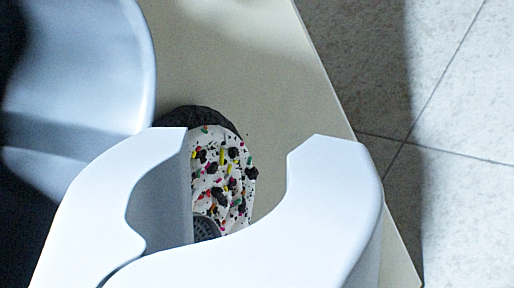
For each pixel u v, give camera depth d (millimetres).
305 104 635
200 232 438
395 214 919
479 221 877
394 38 1077
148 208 255
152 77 370
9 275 401
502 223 866
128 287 204
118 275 208
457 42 1036
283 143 624
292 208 231
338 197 237
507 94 962
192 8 527
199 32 536
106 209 231
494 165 912
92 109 382
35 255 400
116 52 372
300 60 620
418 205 915
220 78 559
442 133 962
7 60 400
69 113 387
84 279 207
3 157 410
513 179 893
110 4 354
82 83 385
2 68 401
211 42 546
